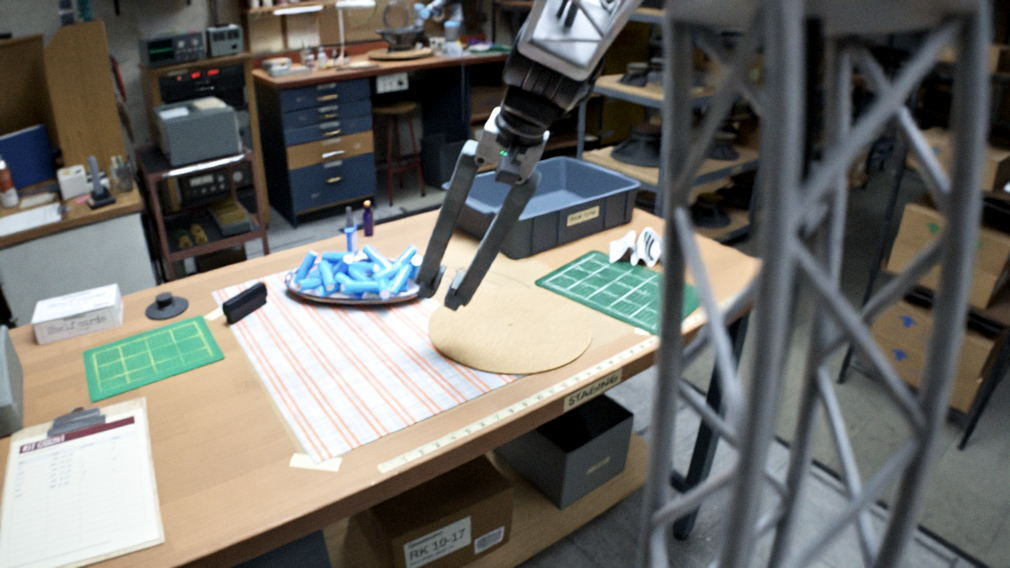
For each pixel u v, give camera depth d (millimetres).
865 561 237
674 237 262
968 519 1610
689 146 253
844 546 1594
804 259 183
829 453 1952
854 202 4192
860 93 8465
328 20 3959
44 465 757
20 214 2004
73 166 2273
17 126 2548
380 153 4616
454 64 3868
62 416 842
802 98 215
